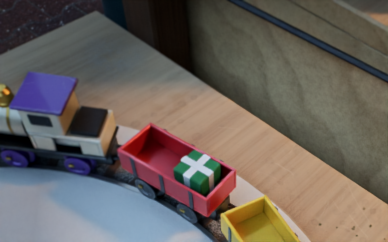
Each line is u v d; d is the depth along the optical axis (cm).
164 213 44.0
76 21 59.6
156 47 66.1
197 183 39.7
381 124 58.9
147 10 61.9
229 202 43.7
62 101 39.5
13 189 43.3
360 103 58.9
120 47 58.1
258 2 58.8
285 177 50.4
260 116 72.6
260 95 69.5
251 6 56.0
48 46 56.6
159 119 52.6
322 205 49.1
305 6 54.5
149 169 40.7
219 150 51.3
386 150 61.1
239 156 51.2
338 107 61.5
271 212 40.5
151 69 56.7
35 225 41.6
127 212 43.6
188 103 54.5
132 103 53.3
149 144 44.6
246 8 56.2
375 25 50.5
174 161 43.9
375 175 65.2
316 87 61.7
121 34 59.4
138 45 58.7
